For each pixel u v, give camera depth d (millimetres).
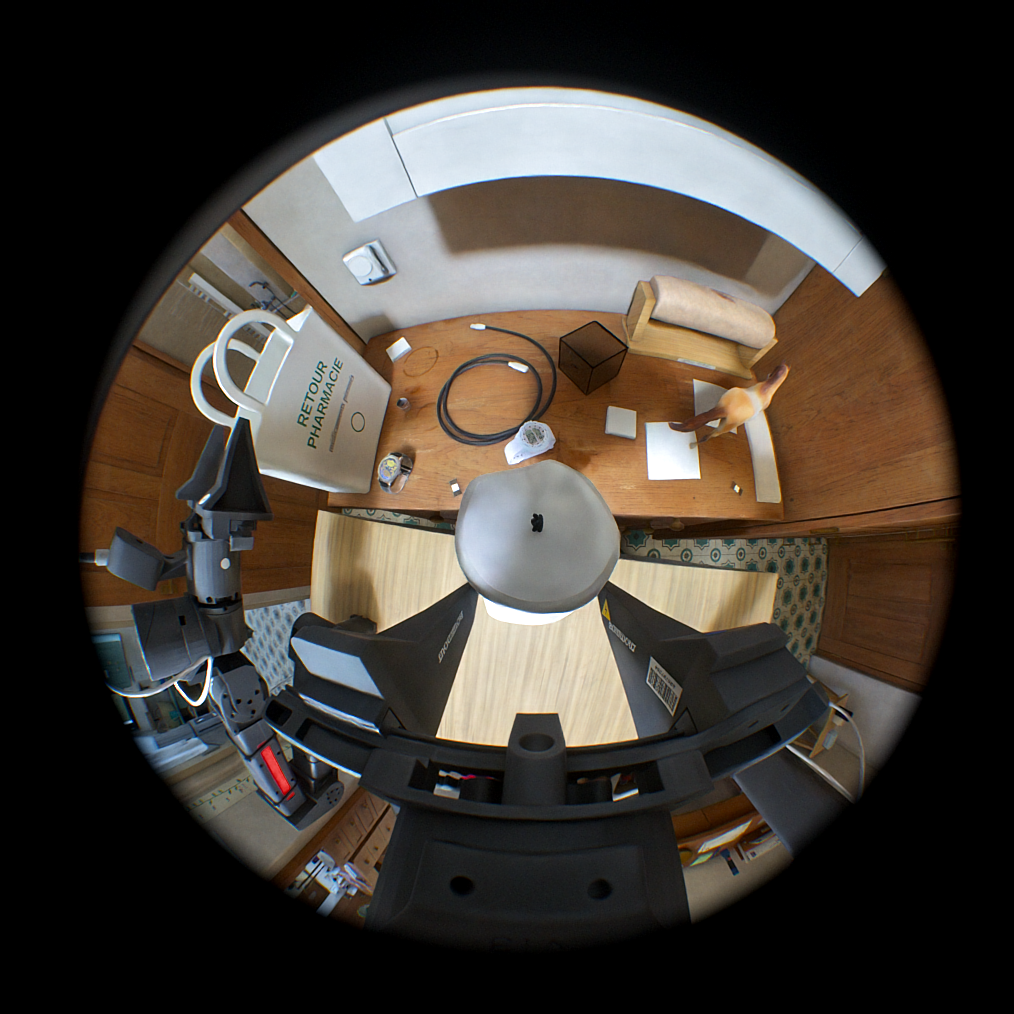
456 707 324
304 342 212
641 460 367
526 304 415
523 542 102
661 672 58
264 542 808
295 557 999
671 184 62
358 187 65
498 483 111
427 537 358
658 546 1153
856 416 142
